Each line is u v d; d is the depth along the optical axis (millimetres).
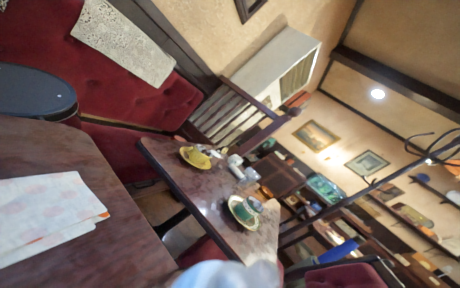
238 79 1153
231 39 903
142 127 1041
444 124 1793
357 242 883
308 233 1227
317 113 3011
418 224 2226
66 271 151
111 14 478
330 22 1347
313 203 2766
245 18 813
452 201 2239
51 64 457
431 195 2393
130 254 198
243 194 609
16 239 145
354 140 2778
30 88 306
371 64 1714
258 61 1108
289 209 2998
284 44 1051
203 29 759
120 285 168
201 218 354
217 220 370
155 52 649
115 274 173
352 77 2164
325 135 2930
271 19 948
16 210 160
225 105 1072
